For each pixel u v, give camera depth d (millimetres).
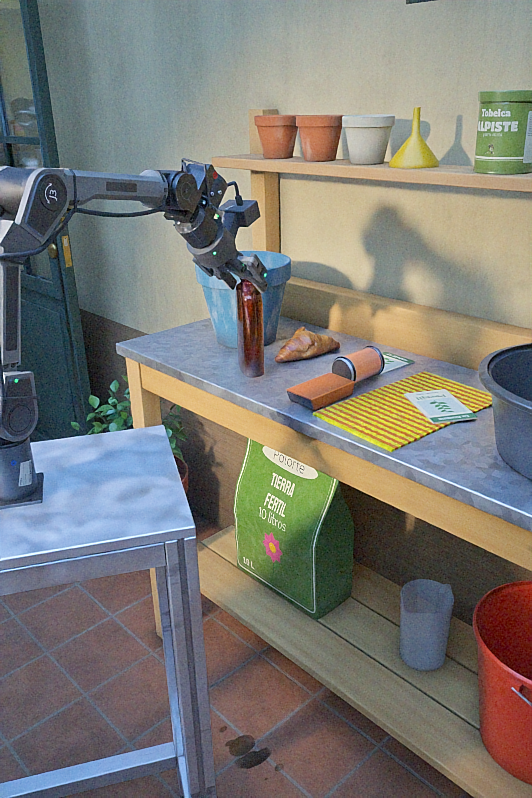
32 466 938
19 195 850
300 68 1542
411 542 1717
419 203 1419
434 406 1198
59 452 1064
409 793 1451
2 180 864
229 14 1650
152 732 1606
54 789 1336
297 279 1712
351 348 1505
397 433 1113
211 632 1902
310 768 1511
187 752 1018
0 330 859
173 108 1902
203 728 1008
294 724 1617
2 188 863
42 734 1607
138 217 2181
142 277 2265
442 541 1641
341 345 1524
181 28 1786
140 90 1985
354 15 1403
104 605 2014
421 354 1457
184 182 1078
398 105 1389
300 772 1502
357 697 1407
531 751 1178
